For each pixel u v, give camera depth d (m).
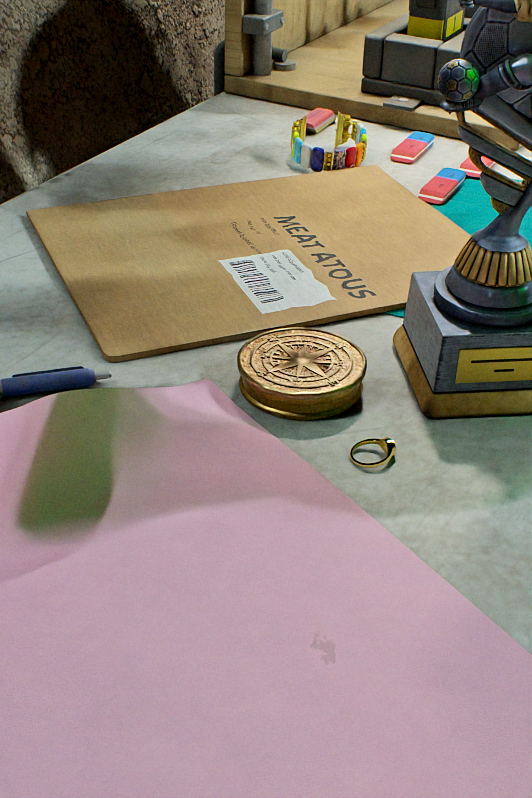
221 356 0.609
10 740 0.381
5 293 0.666
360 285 0.675
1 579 0.450
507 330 0.544
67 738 0.383
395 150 0.873
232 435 0.542
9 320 0.637
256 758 0.377
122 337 0.615
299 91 0.972
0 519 0.457
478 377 0.552
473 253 0.545
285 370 0.565
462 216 0.780
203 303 0.651
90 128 1.696
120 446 0.518
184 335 0.618
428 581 0.456
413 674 0.412
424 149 0.886
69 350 0.610
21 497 0.469
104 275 0.679
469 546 0.477
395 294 0.665
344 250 0.717
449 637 0.429
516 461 0.531
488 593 0.452
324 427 0.552
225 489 0.505
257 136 0.915
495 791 0.367
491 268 0.540
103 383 0.582
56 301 0.659
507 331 0.543
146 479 0.509
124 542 0.472
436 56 0.917
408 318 0.601
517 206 0.535
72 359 0.602
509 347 0.545
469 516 0.494
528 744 0.384
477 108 0.491
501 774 0.373
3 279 0.681
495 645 0.426
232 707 0.396
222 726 0.389
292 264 0.698
